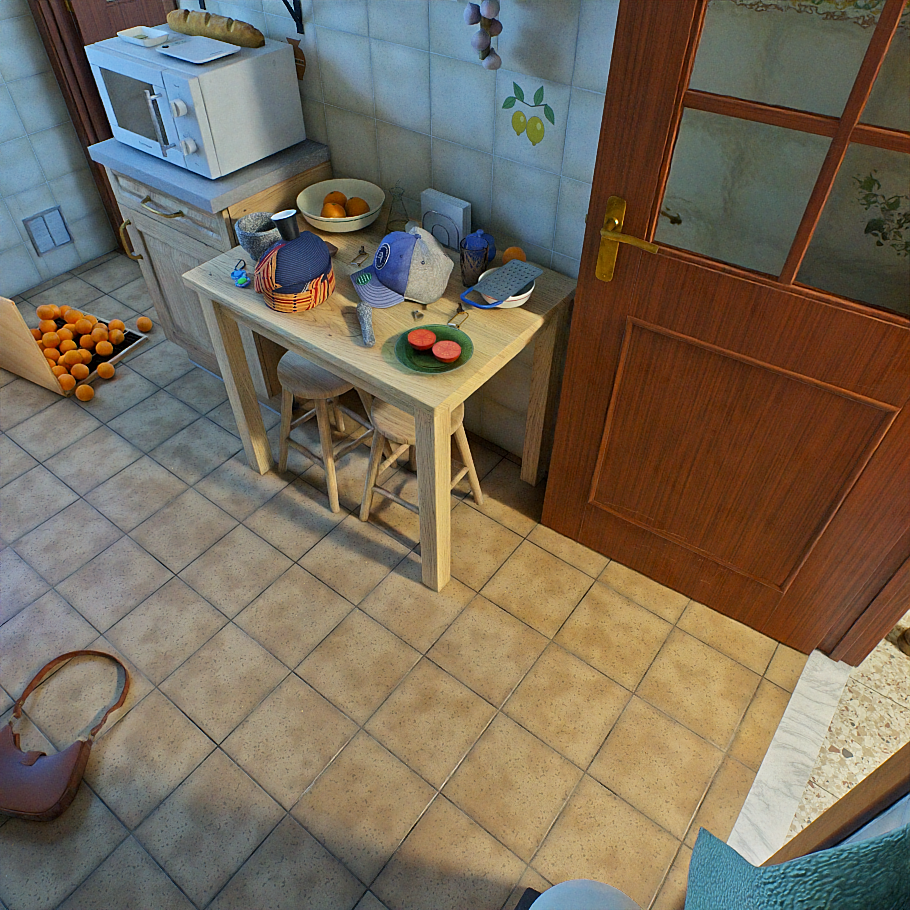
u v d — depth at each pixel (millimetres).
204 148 1833
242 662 1864
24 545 2139
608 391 1699
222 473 2347
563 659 1867
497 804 1612
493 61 1529
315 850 1546
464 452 2052
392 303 1709
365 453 2411
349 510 2233
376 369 1547
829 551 1615
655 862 1527
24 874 1515
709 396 1543
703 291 1400
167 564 2087
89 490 2296
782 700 1784
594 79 1480
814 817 1589
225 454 2410
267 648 1892
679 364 1537
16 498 2272
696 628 1930
